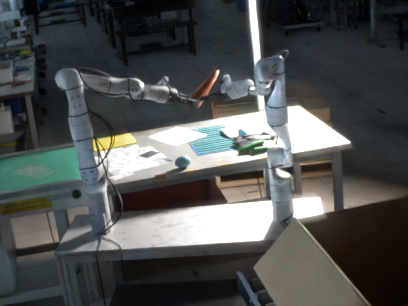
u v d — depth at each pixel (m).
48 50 11.949
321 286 1.804
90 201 3.220
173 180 3.570
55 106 8.199
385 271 2.223
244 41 10.714
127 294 3.444
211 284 3.455
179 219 3.337
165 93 3.321
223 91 3.256
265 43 10.399
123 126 7.112
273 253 2.076
